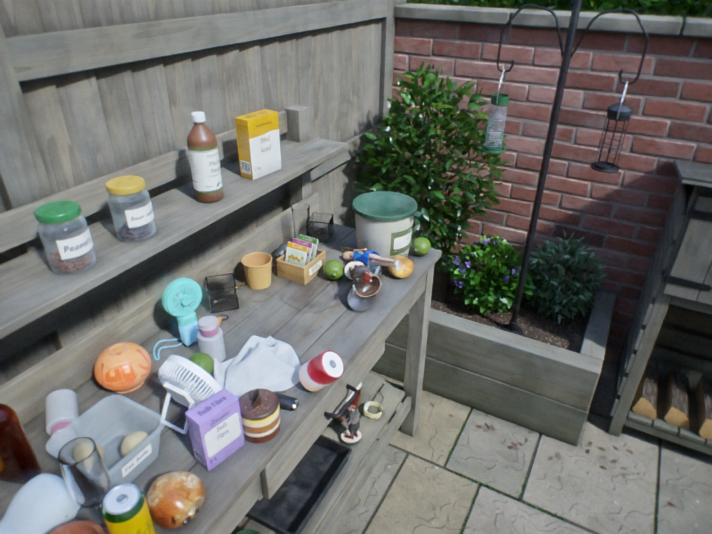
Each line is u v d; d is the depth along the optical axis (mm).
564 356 2035
